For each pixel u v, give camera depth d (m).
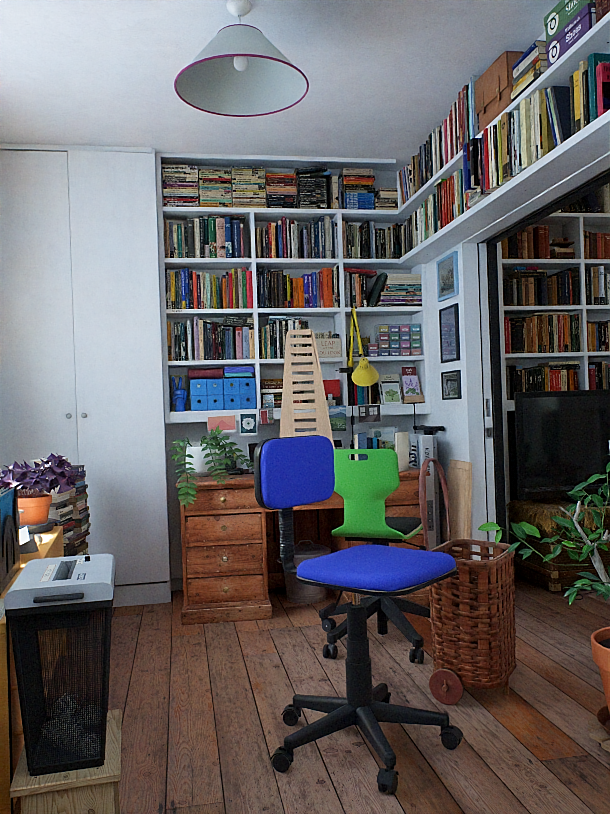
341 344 4.514
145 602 4.209
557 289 4.776
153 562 4.204
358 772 2.180
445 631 2.650
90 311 4.129
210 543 3.801
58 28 2.902
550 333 4.761
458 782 2.101
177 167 4.335
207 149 4.286
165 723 2.574
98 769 1.682
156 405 4.214
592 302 4.817
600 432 4.478
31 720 1.734
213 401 4.361
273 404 4.440
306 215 4.527
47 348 4.111
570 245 4.909
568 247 4.926
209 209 4.357
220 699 2.773
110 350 4.154
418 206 4.413
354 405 4.525
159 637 3.575
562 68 2.652
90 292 4.130
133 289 4.187
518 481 4.387
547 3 2.845
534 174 2.867
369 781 2.125
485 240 4.015
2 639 1.778
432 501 4.189
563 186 3.021
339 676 2.969
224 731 2.492
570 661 3.048
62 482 3.184
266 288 4.420
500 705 2.628
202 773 2.206
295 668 3.079
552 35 2.683
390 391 4.622
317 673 3.011
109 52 3.107
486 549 2.968
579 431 4.452
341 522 4.069
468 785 2.083
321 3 2.789
